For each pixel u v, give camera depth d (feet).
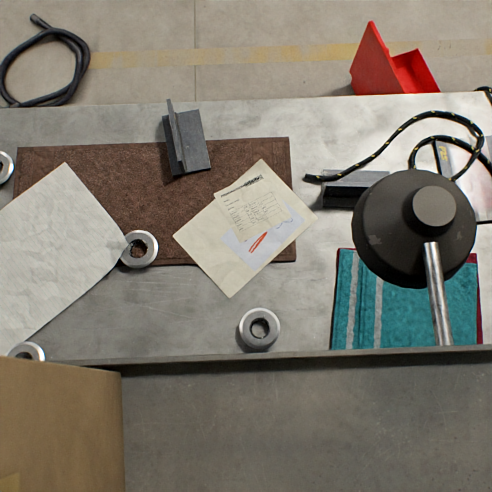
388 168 3.049
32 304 2.836
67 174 3.029
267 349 2.769
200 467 1.261
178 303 2.840
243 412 1.295
